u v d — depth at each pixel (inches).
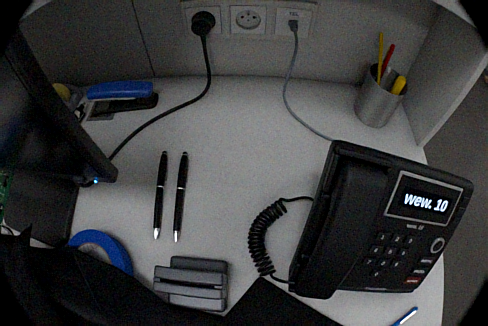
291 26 12.86
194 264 11.16
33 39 12.25
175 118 16.35
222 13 13.00
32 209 12.28
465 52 8.39
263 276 11.52
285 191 13.91
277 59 16.79
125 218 13.02
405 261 9.28
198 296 8.62
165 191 13.87
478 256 34.93
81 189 13.79
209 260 11.32
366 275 9.92
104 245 11.14
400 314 9.99
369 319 10.13
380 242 9.17
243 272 11.79
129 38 14.70
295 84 17.90
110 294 8.88
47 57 14.55
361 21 12.82
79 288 8.13
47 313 5.98
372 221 7.38
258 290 11.19
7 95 3.98
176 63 17.26
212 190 13.93
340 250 7.81
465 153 49.39
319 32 14.26
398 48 14.03
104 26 13.32
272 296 11.03
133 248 12.20
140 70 17.68
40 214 12.17
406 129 16.17
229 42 15.59
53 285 7.13
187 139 15.54
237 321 9.97
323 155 15.01
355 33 13.81
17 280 5.47
